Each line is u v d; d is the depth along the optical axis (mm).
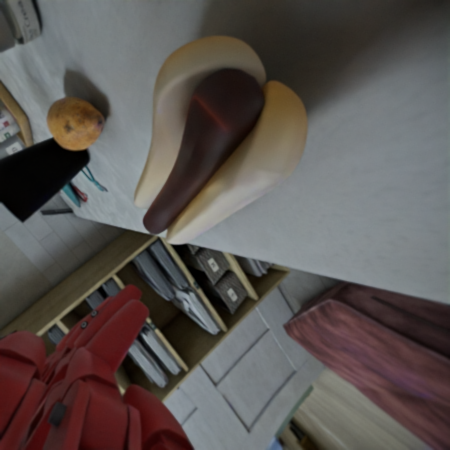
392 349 1098
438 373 1065
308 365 2009
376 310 1116
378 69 86
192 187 129
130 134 231
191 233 164
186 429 1672
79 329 114
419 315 1105
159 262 1262
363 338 1140
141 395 72
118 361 77
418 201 100
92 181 468
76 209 1154
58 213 1352
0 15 214
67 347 111
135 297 104
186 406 1674
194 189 131
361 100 91
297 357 1968
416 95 86
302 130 80
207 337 1408
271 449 2140
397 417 1411
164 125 103
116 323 80
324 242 135
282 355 1936
